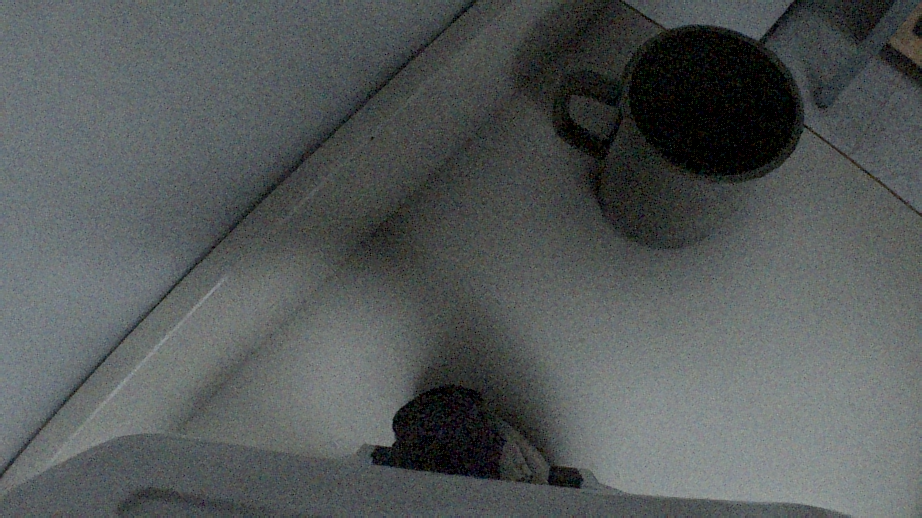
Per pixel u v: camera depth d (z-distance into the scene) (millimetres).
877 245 286
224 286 240
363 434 287
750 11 891
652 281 295
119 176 179
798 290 284
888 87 1271
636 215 267
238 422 296
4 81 127
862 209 294
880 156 1218
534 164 324
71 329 207
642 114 293
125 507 95
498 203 319
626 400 278
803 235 293
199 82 180
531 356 290
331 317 309
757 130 253
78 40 137
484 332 297
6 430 210
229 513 102
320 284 312
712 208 234
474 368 291
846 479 253
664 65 252
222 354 279
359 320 307
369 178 274
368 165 264
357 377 297
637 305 292
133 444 124
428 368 294
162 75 167
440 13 258
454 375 291
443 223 319
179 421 290
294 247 263
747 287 288
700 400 274
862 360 269
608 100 244
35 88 136
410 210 324
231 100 197
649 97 278
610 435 274
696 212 239
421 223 321
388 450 179
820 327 277
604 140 296
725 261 294
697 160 307
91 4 133
